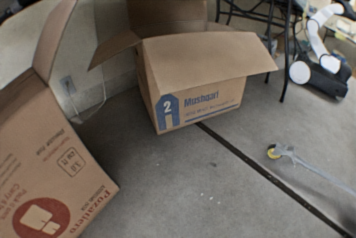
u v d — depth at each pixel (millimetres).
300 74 1040
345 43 1776
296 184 460
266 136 661
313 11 1092
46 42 235
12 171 136
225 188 489
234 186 492
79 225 320
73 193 293
